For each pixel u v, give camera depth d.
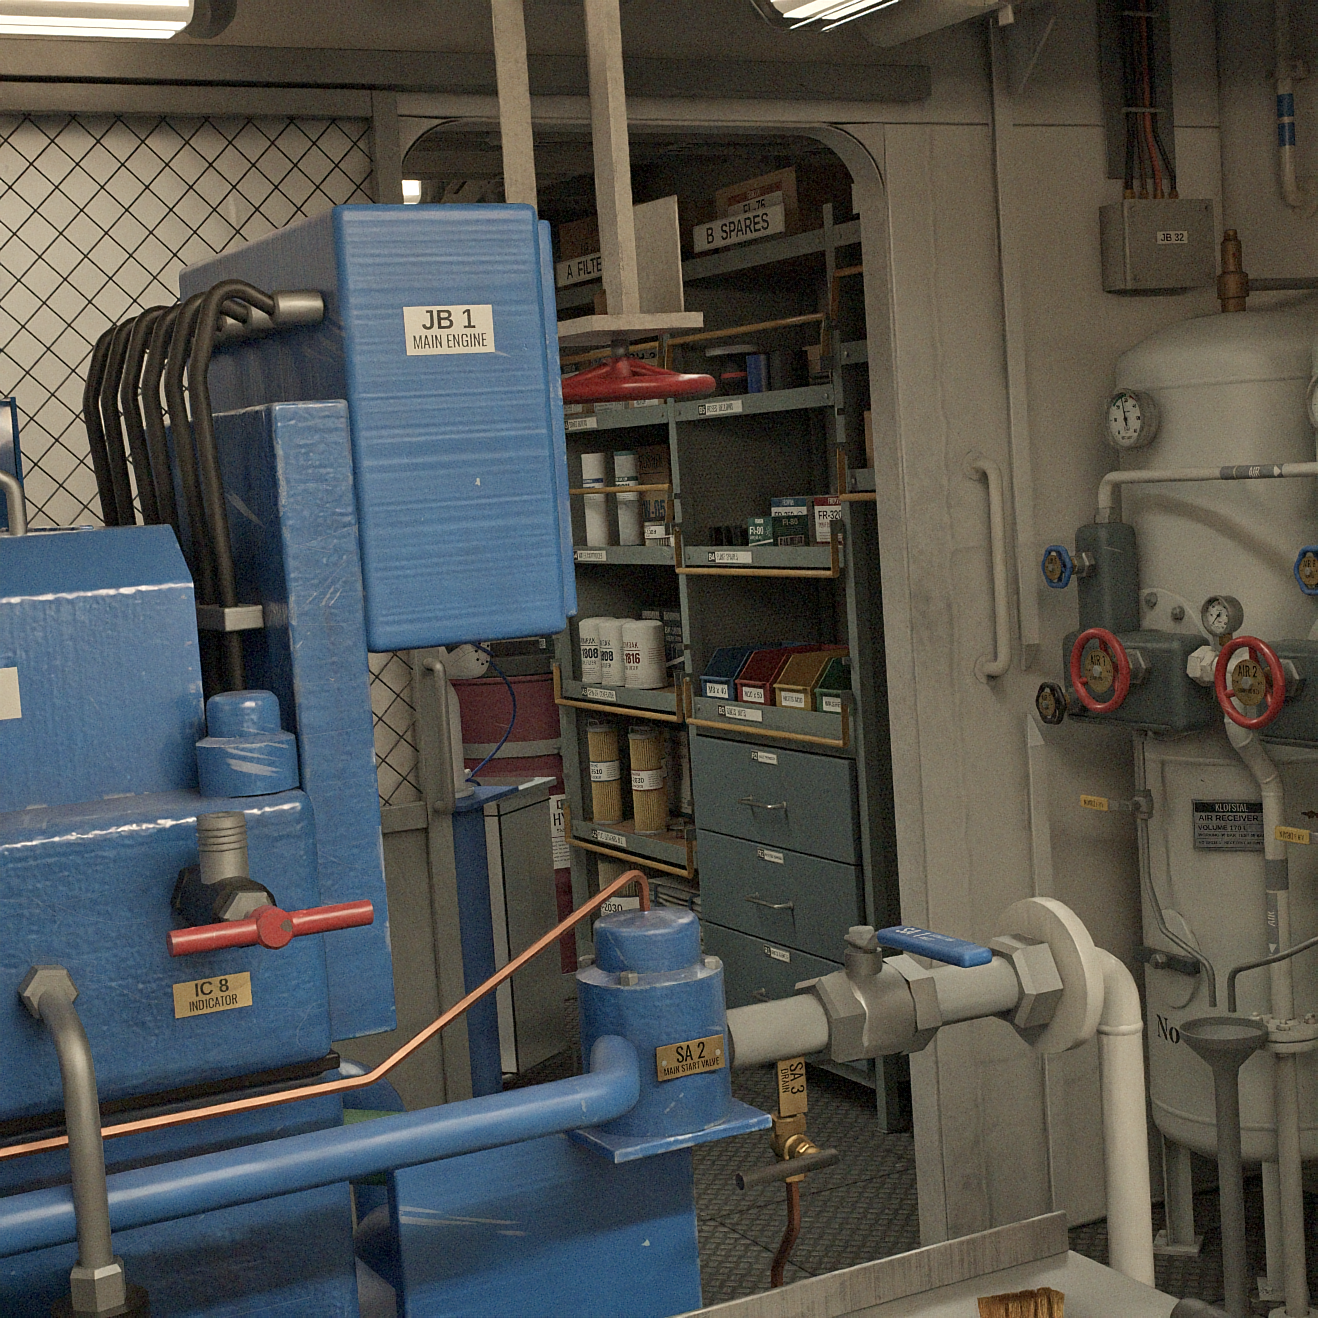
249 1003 1.288
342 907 1.174
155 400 1.448
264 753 1.292
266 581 1.370
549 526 1.415
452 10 3.336
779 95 3.567
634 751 5.622
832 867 4.693
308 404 1.336
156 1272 1.306
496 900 4.932
